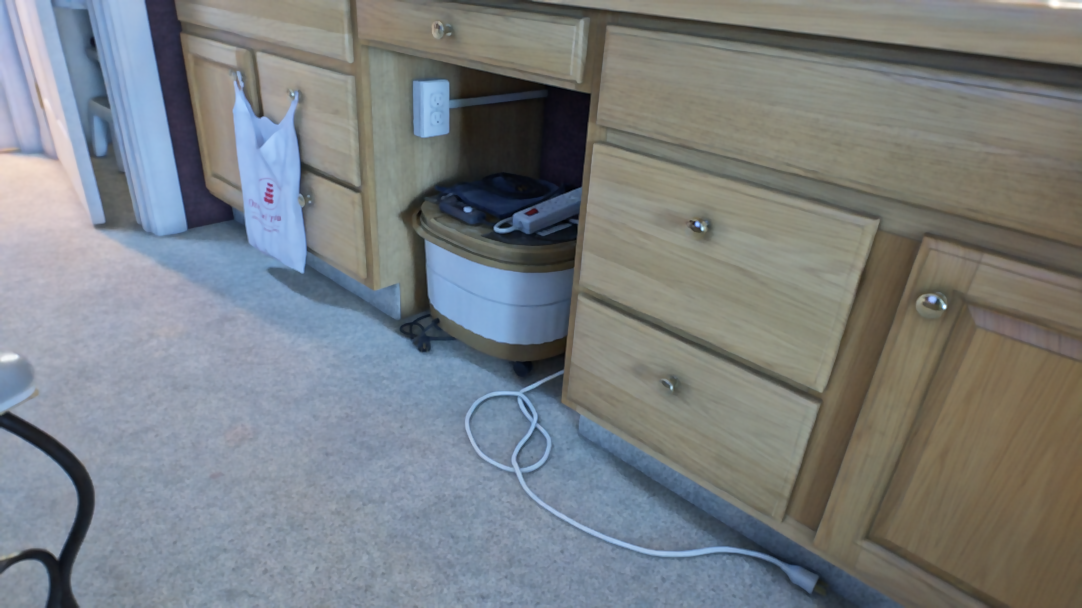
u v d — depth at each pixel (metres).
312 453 1.187
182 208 2.029
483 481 1.152
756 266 0.828
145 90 1.837
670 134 0.856
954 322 0.697
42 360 1.387
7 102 2.596
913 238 0.710
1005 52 0.580
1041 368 0.648
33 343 1.442
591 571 0.994
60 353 1.415
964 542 0.751
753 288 0.840
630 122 0.893
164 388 1.329
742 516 1.066
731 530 1.088
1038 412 0.661
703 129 0.822
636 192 0.921
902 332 0.729
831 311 0.778
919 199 0.680
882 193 0.703
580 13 0.919
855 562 0.856
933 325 0.704
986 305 0.668
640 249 0.946
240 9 1.549
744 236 0.827
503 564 0.995
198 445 1.185
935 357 0.717
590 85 0.944
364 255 1.522
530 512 1.094
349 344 1.527
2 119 2.616
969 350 0.688
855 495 0.827
